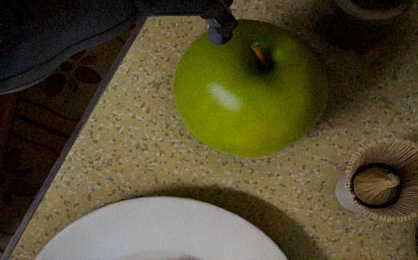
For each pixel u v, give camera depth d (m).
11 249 0.630
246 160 0.643
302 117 0.566
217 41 0.494
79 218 0.616
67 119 1.562
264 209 0.639
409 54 0.656
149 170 0.641
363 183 0.572
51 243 0.613
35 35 0.418
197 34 0.655
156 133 0.644
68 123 1.561
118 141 0.643
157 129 0.645
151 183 0.640
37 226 0.634
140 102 0.647
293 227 0.637
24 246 0.632
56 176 0.639
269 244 0.616
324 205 0.640
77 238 0.616
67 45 0.425
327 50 0.655
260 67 0.575
